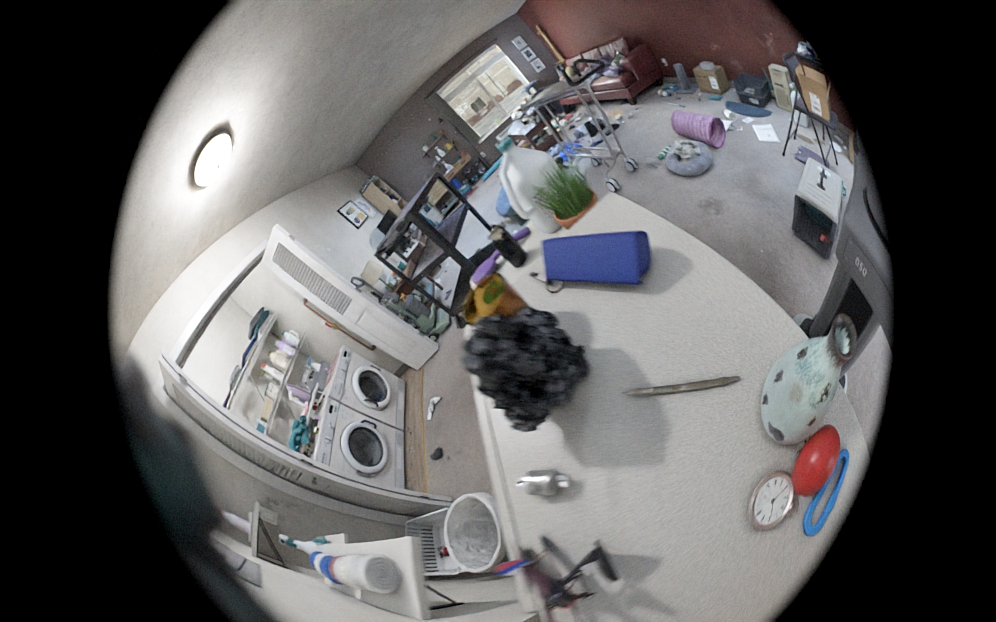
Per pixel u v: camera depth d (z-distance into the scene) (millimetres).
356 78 1551
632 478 190
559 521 212
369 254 2974
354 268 2539
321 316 2077
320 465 862
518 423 235
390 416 2147
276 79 604
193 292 667
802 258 532
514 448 305
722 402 161
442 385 2137
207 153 391
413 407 2290
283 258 1539
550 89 1664
